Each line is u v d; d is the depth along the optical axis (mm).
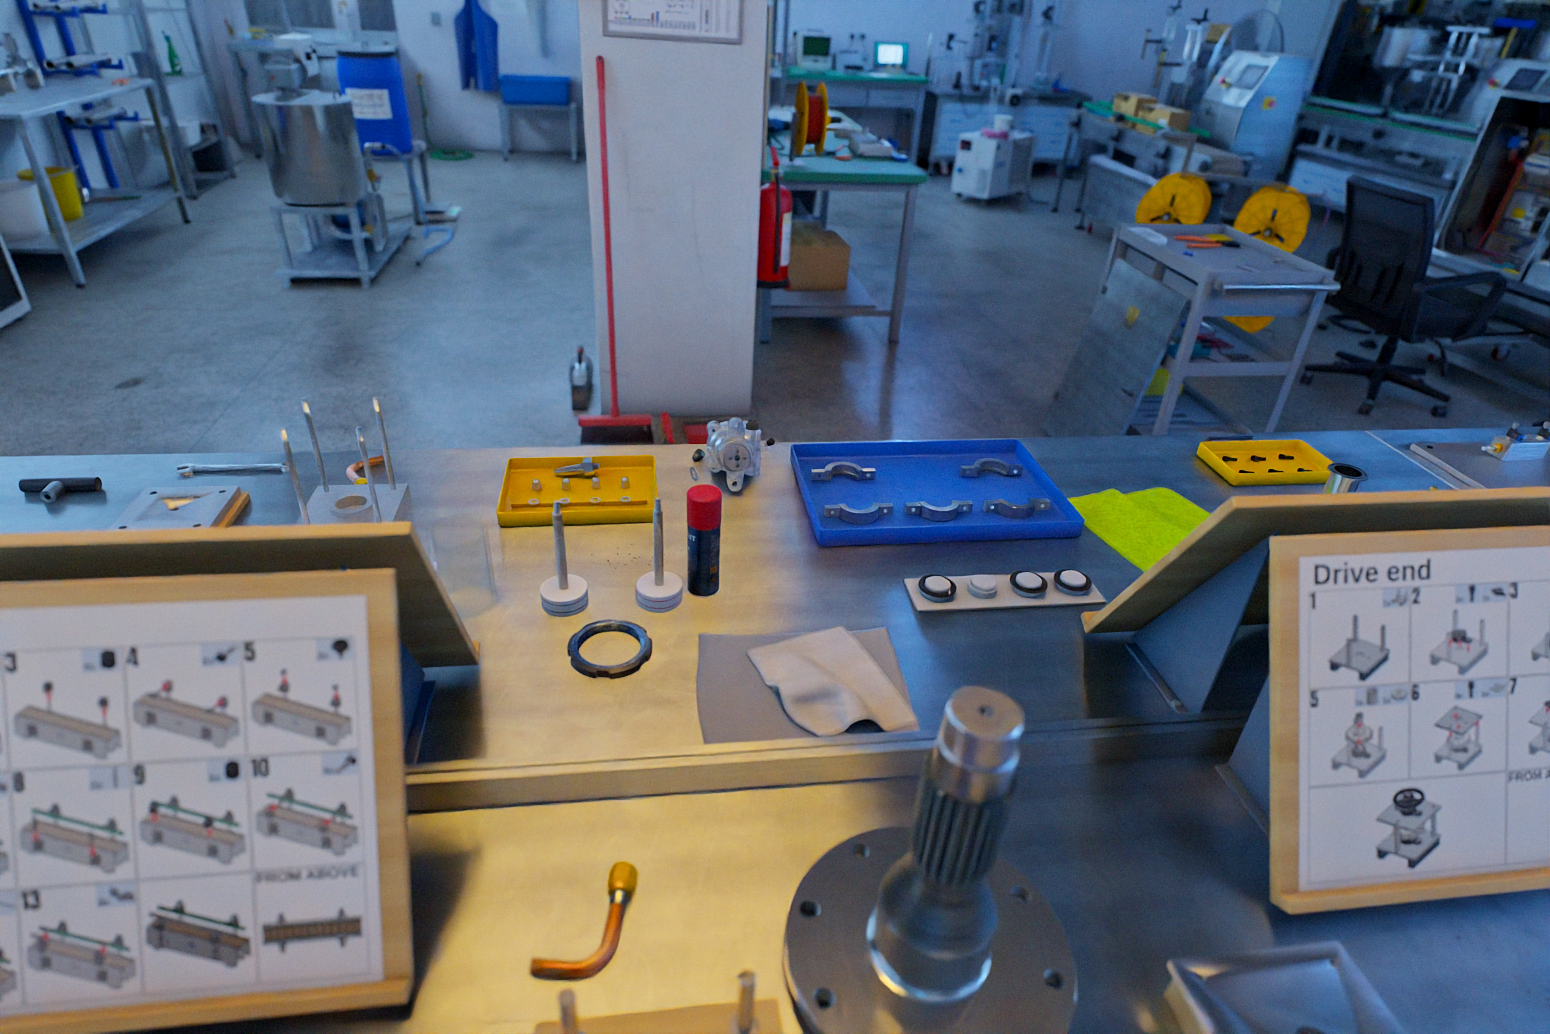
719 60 2927
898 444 1504
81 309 4307
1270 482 1484
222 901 668
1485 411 4002
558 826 842
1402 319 3713
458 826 837
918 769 909
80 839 653
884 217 6701
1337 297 4009
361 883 681
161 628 655
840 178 3941
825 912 749
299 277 4872
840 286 4512
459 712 963
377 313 4449
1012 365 4233
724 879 801
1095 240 6384
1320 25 8444
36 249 4441
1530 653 812
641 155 3050
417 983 708
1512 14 15352
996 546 1293
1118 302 3259
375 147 5206
